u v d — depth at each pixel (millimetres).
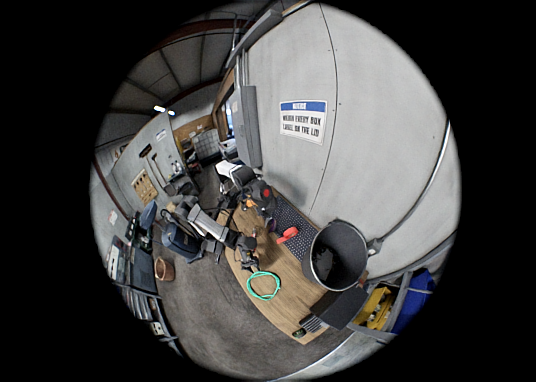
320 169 441
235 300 652
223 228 348
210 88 2570
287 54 148
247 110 562
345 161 313
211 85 2459
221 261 1082
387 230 193
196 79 1374
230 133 3637
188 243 877
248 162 886
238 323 335
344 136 268
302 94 294
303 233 603
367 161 231
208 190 2316
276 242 570
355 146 249
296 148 509
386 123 101
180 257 913
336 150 326
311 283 355
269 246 551
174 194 1615
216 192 2242
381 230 225
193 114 2977
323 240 474
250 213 743
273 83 353
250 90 463
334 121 268
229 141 2480
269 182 1010
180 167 1440
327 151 364
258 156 871
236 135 868
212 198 2085
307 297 292
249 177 347
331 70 121
